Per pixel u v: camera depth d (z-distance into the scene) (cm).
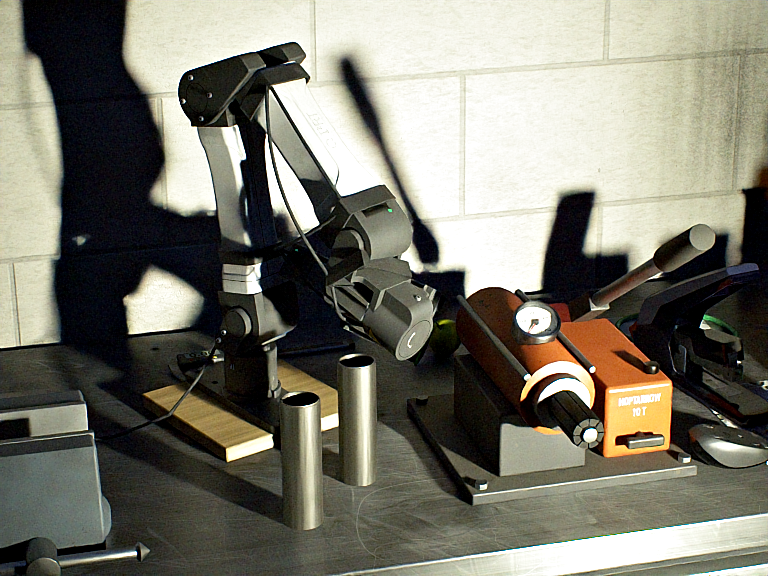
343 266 189.9
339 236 190.0
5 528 165.4
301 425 182.5
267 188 203.8
